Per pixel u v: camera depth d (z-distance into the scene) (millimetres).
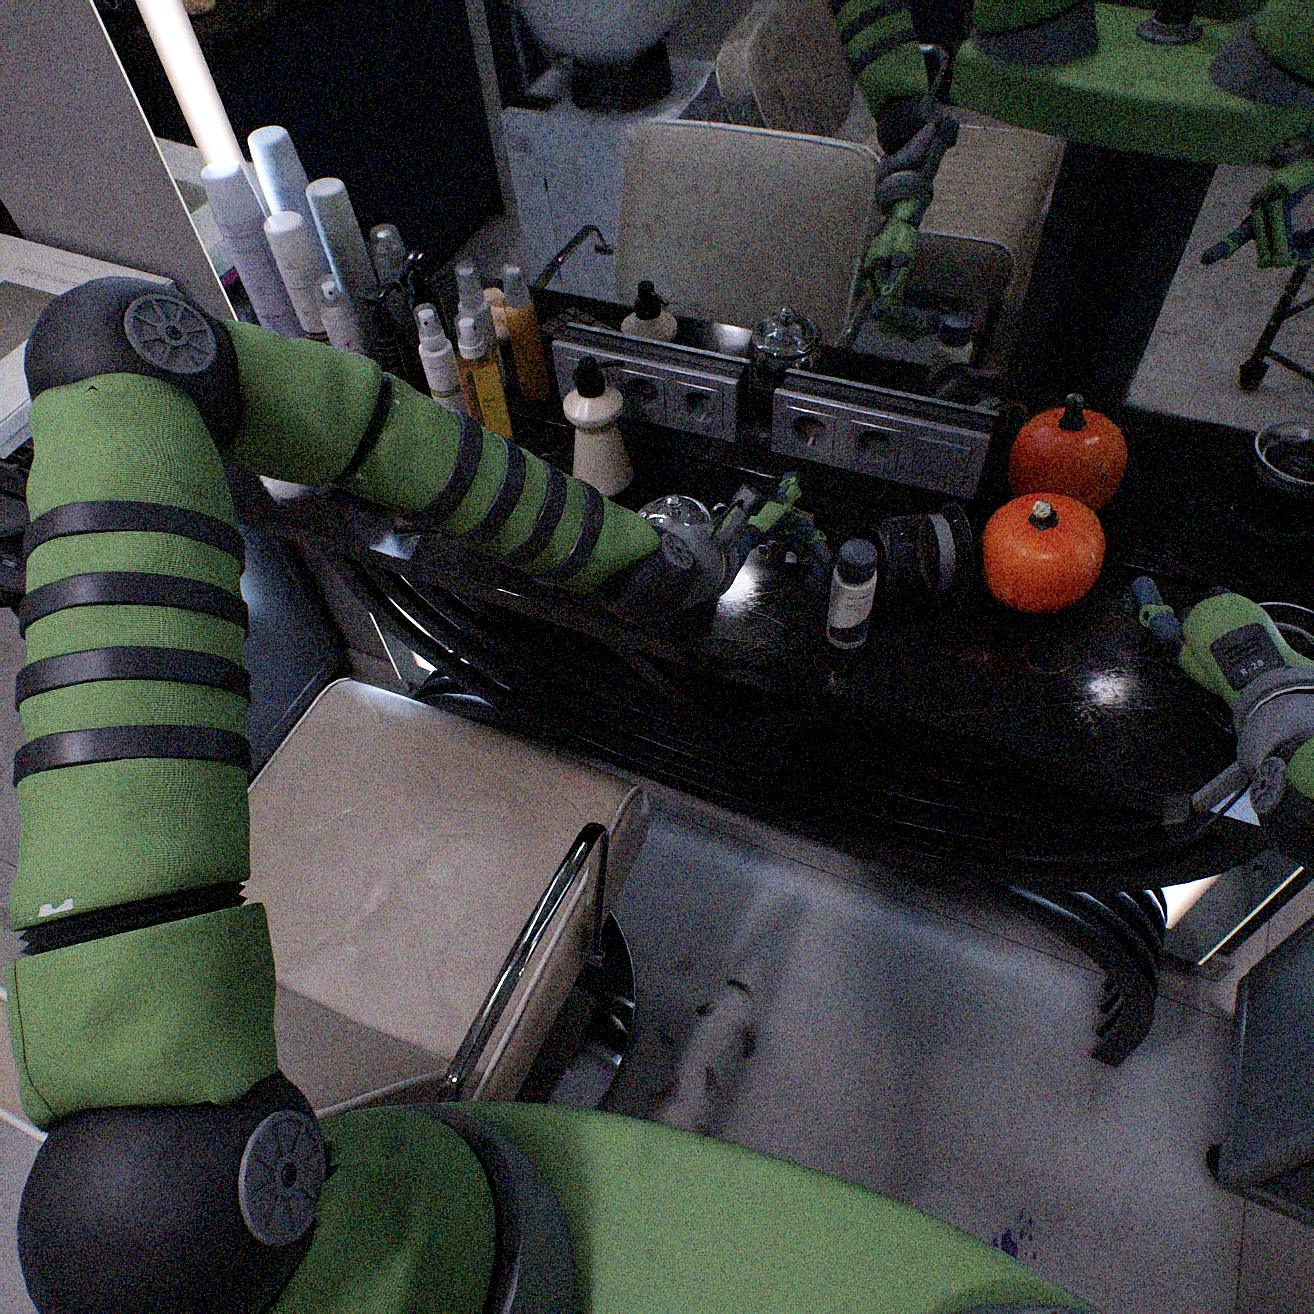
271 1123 413
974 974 1677
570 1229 565
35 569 453
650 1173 580
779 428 1079
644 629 1046
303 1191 420
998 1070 1582
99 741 423
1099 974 1662
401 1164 477
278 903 1273
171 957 406
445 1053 1145
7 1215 1559
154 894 413
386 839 1312
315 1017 1059
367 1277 439
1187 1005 1621
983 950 1701
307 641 1973
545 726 1468
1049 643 996
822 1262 546
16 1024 405
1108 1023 1556
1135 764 906
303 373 548
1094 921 1342
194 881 425
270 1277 403
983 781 1326
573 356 1127
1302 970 1345
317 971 1214
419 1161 480
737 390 1068
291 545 1881
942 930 1728
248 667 1833
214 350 504
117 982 395
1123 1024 1448
